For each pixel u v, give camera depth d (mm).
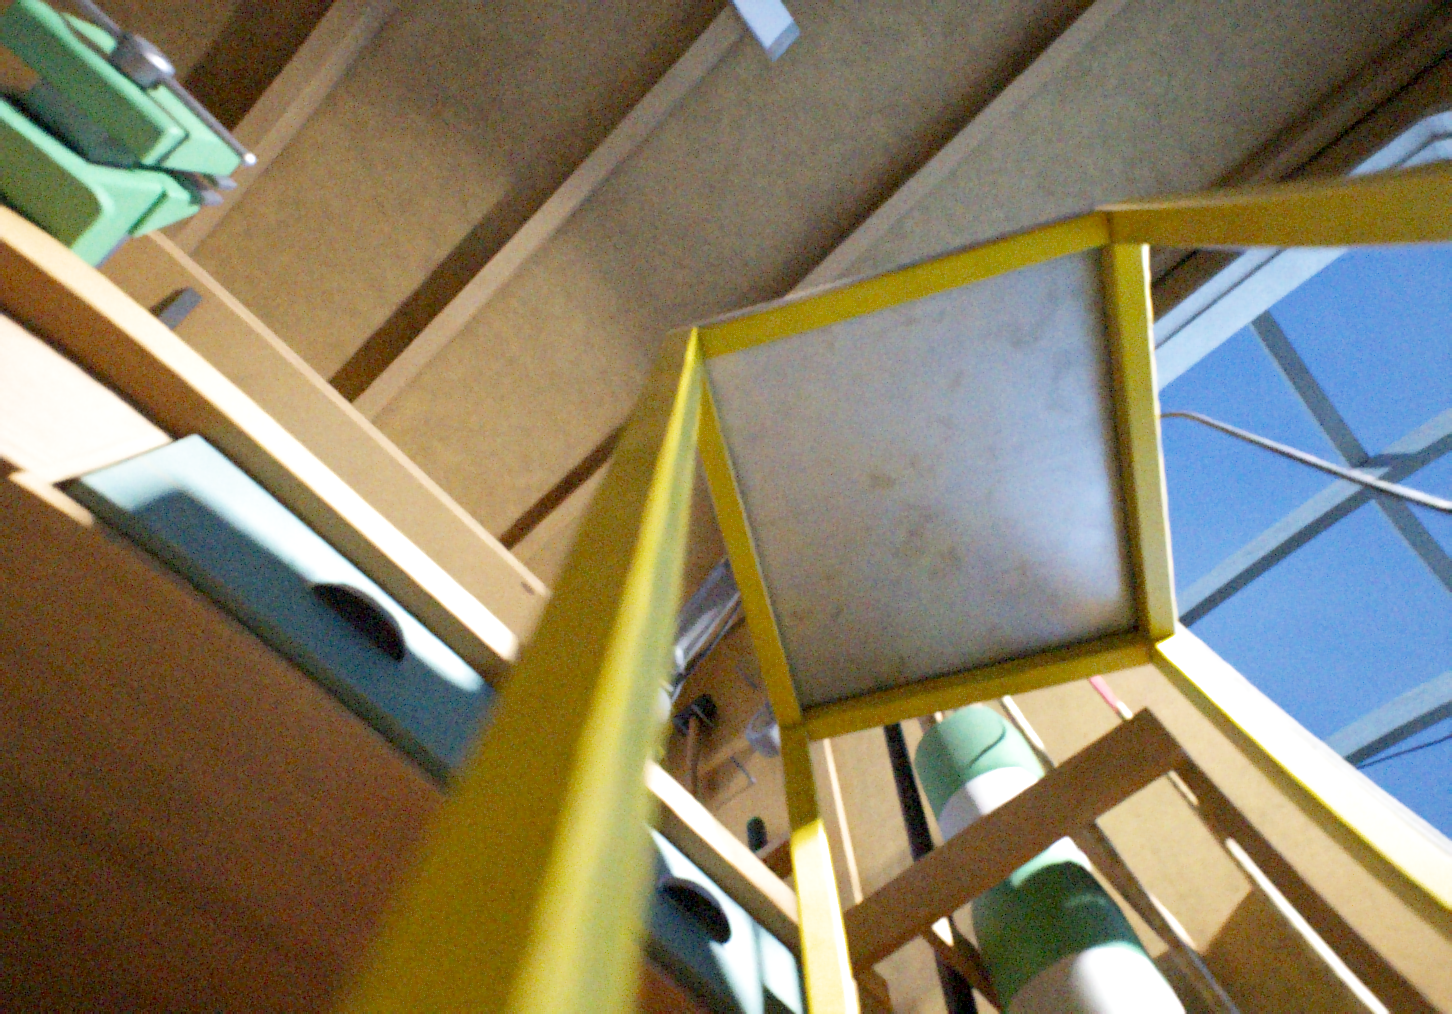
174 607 601
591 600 200
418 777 657
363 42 1764
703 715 1785
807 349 701
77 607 600
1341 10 1815
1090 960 674
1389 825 548
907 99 1834
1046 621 795
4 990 708
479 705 750
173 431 699
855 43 1795
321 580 694
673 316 1983
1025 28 1794
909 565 772
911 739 1307
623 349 2009
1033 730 1136
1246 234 488
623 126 1761
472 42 1785
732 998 769
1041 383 714
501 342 1999
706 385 684
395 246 1922
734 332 670
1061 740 1088
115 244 790
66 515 577
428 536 1714
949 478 743
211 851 675
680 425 383
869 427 725
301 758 648
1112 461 740
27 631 606
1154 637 773
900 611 789
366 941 712
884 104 1836
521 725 153
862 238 1845
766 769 1513
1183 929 813
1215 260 1780
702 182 1883
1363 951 530
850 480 742
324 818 668
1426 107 1675
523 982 98
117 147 720
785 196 1896
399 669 696
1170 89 1842
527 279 1950
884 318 693
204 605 605
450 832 129
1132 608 791
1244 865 694
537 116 1833
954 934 791
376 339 1993
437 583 769
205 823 666
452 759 676
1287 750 616
